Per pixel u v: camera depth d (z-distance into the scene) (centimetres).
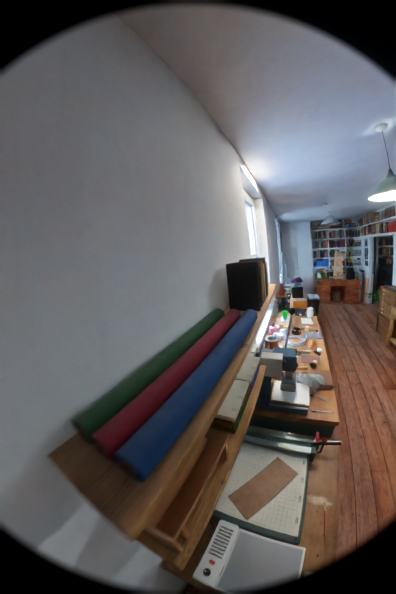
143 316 44.6
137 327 42.8
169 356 44.2
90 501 16.0
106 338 35.3
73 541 20.6
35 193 22.5
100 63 26.6
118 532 30.2
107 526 28.2
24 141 19.3
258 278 79.6
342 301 529.5
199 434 26.9
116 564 26.5
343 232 507.6
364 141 97.0
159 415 25.4
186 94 61.5
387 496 73.5
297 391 108.6
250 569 33.7
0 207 18.5
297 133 100.7
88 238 31.7
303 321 229.2
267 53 43.0
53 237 25.9
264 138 109.6
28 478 18.6
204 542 48.1
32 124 19.6
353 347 284.4
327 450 78.1
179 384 35.4
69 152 26.2
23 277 22.2
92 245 32.5
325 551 34.1
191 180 65.1
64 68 20.5
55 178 24.9
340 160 134.7
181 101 58.1
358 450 120.9
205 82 59.9
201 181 72.4
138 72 37.1
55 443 23.9
